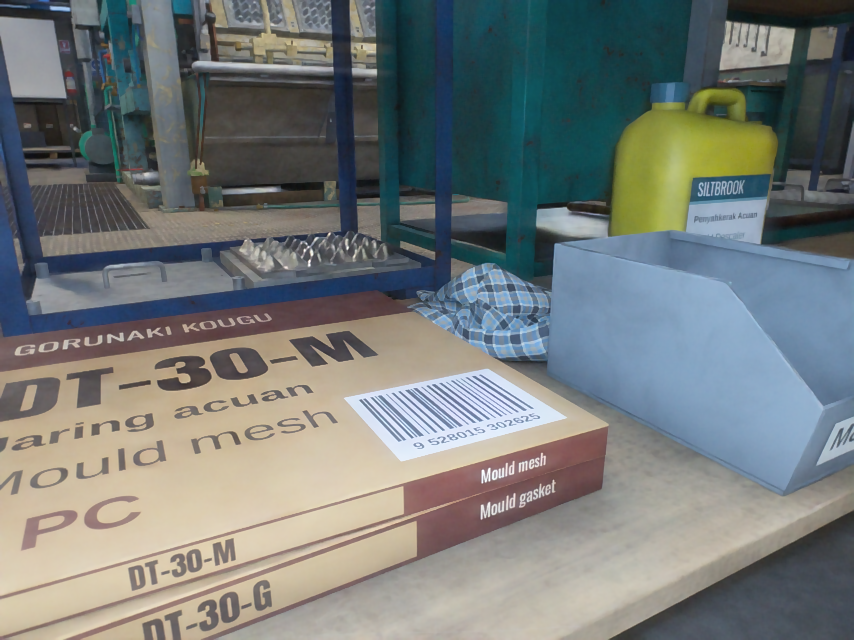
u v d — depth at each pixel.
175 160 3.384
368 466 0.319
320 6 3.575
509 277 0.690
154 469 0.317
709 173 0.713
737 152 0.722
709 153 0.704
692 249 0.581
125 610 0.253
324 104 3.329
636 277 0.457
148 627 0.257
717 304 0.401
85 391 0.412
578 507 0.371
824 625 0.561
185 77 3.642
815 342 0.493
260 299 1.029
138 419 0.372
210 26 3.319
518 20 1.017
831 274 0.474
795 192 2.167
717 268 0.561
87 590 0.247
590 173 1.204
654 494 0.384
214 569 0.271
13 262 0.842
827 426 0.365
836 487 0.390
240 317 0.573
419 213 3.328
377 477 0.309
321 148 3.637
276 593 0.285
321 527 0.291
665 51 1.215
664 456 0.428
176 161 3.388
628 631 0.555
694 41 1.003
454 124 1.316
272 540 0.280
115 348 0.493
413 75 1.439
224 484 0.303
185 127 3.366
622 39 1.156
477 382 0.424
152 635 0.259
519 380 0.427
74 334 0.527
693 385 0.427
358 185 5.016
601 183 1.225
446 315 0.672
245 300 1.017
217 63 2.815
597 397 0.514
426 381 0.426
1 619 0.235
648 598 0.304
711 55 0.996
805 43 2.205
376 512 0.303
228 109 3.131
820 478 0.398
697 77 1.008
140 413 0.380
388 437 0.349
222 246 1.452
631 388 0.479
